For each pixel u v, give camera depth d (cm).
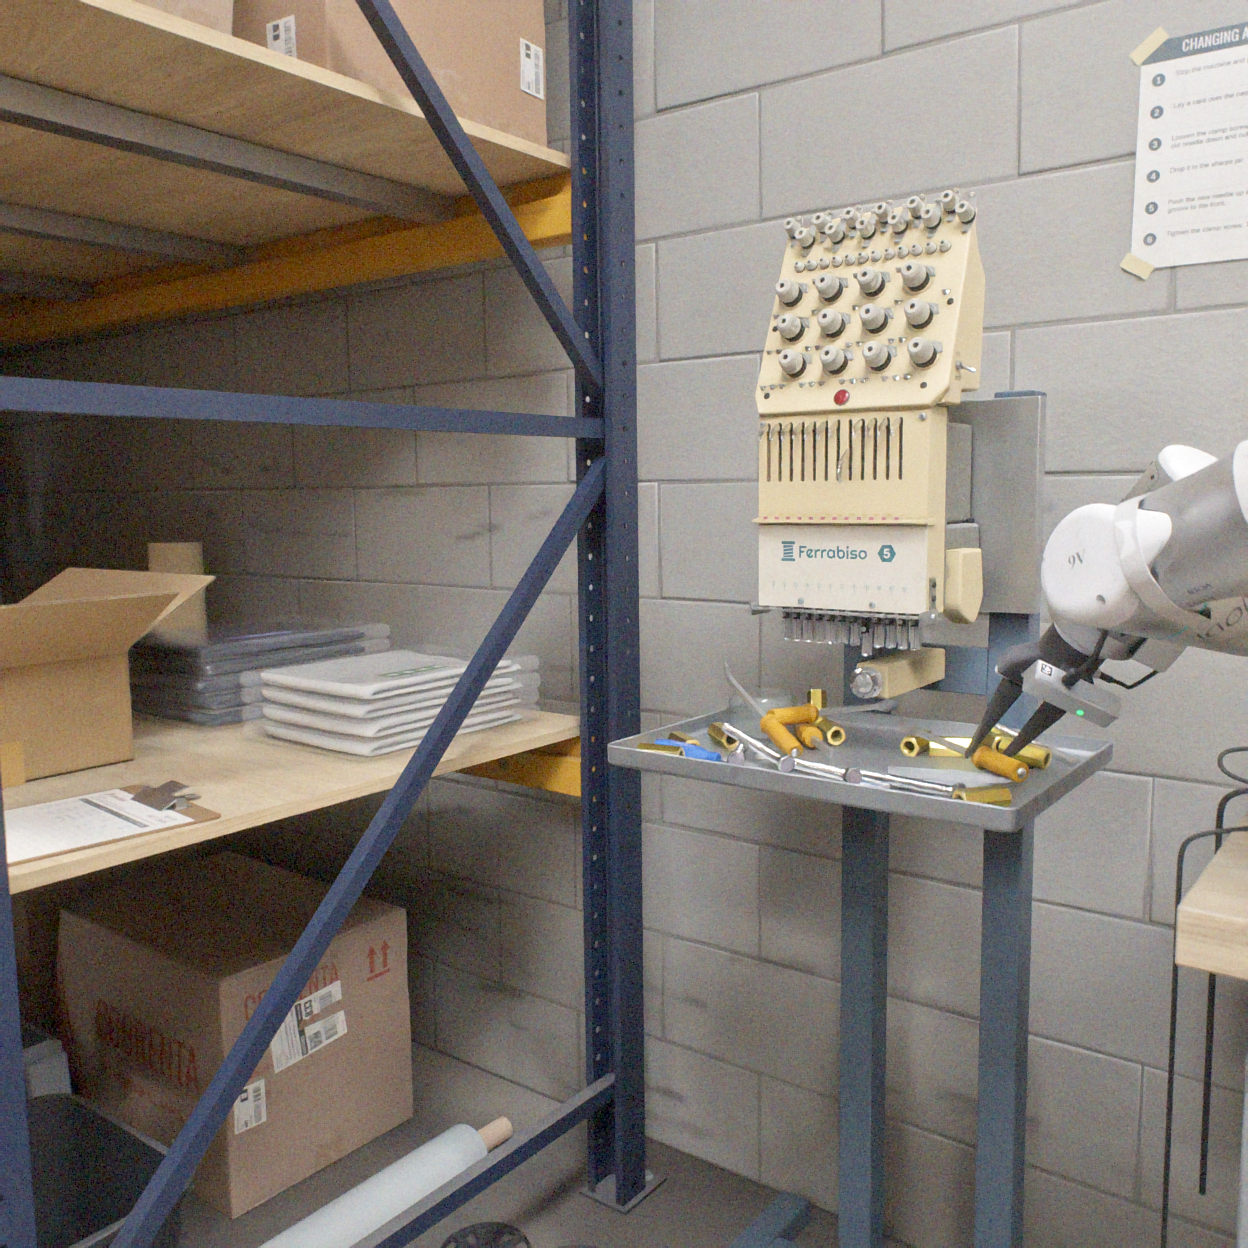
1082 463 153.2
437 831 238.8
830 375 128.3
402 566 237.5
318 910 141.8
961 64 158.0
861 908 156.9
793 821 186.1
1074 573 91.7
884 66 164.7
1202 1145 113.1
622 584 180.3
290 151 167.5
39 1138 155.8
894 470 124.0
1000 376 158.9
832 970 184.2
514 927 227.6
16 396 107.2
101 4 117.7
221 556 276.7
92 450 308.2
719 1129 201.3
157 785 151.1
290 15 147.8
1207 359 143.0
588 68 177.9
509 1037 231.6
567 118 200.2
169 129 152.7
